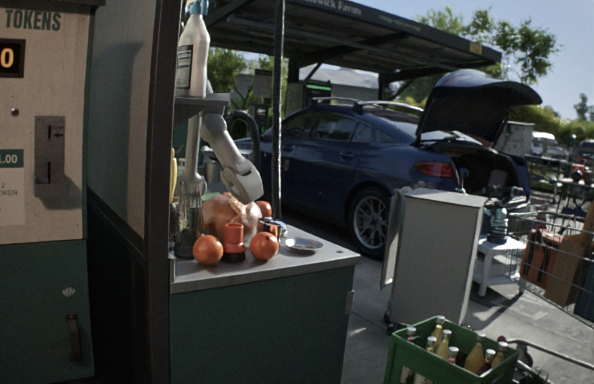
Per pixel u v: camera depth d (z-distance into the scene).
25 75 0.834
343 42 7.455
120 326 1.487
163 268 1.023
